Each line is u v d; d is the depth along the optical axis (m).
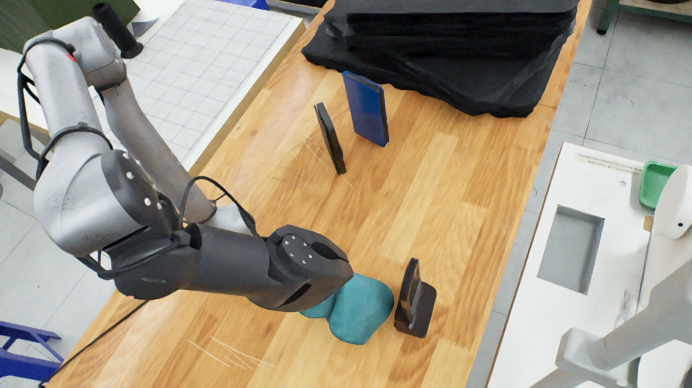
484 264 0.752
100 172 0.323
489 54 0.860
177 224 0.409
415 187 0.851
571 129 1.763
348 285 0.588
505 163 0.849
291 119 0.990
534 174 0.828
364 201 0.851
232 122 1.040
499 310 1.440
